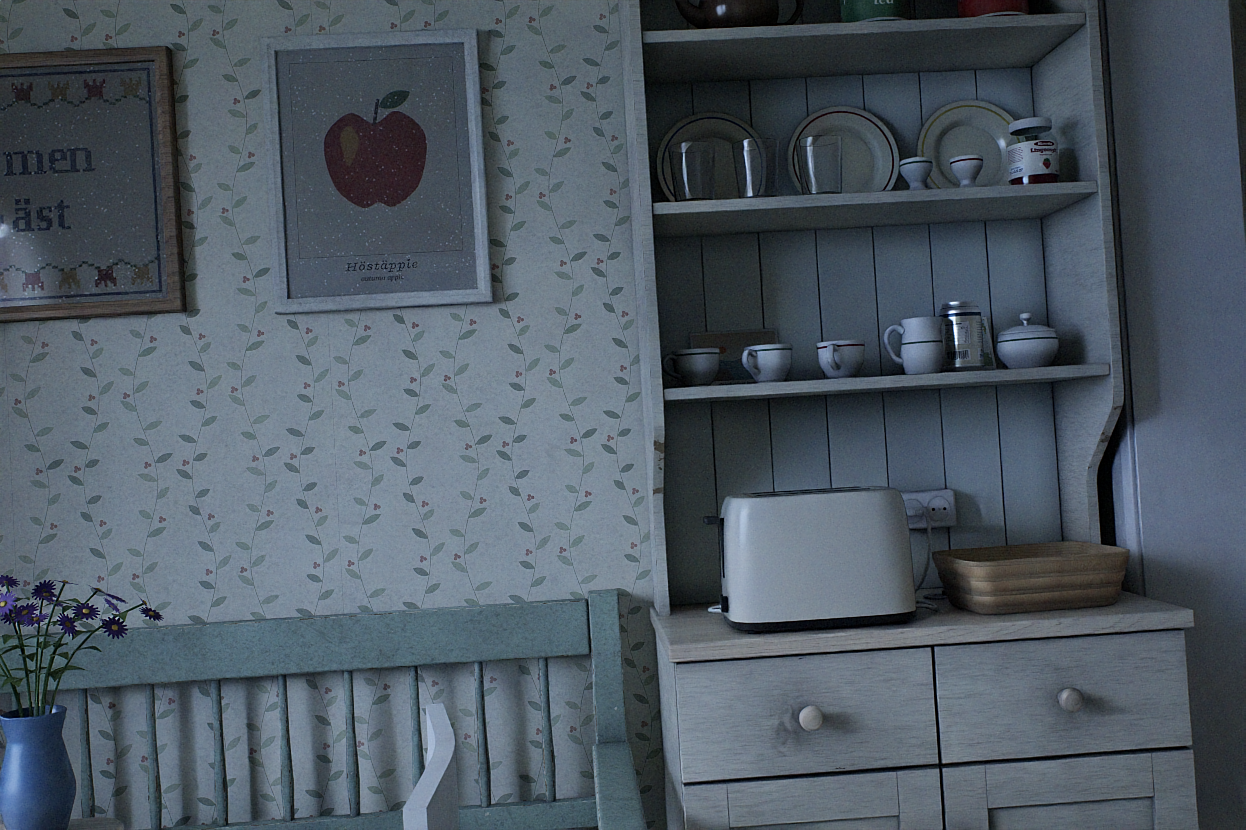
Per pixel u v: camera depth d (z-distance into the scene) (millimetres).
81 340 1973
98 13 1988
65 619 1298
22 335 1969
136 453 1973
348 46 1983
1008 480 2021
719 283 2006
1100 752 1676
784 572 1659
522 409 2004
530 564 1998
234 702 1971
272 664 1914
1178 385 1872
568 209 2015
